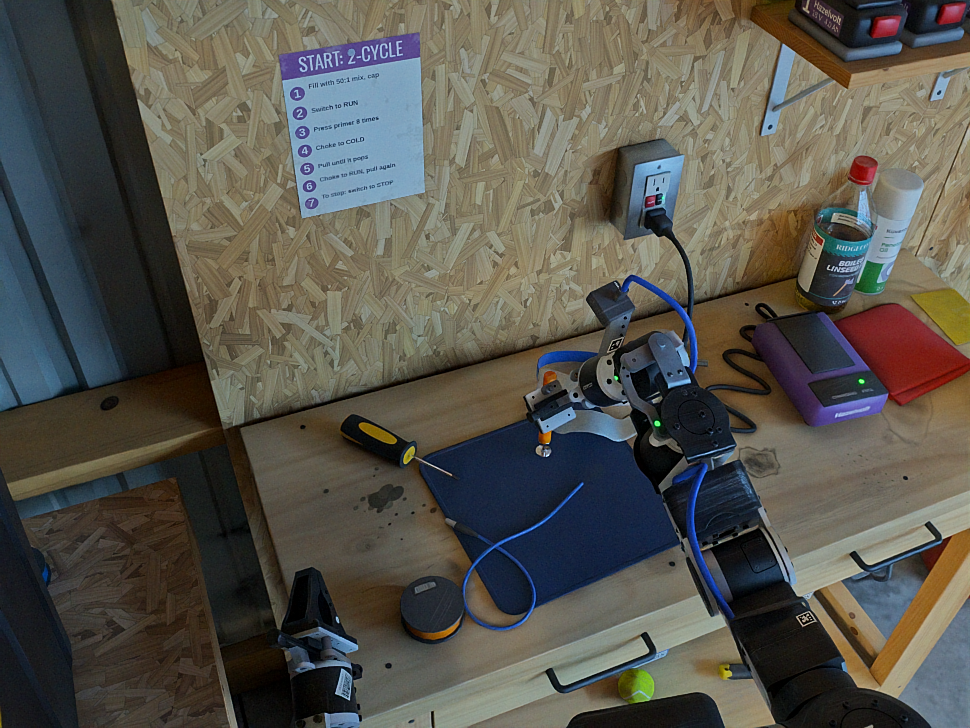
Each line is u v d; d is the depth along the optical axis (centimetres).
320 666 82.5
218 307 110.9
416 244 116.2
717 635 180.4
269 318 114.9
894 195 133.8
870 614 206.7
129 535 118.1
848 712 63.5
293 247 109.4
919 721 62.8
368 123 102.4
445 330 128.1
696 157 124.9
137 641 107.4
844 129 132.4
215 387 118.9
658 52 111.1
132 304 123.8
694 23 110.3
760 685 73.1
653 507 115.2
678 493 83.5
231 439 126.0
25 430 124.0
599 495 116.4
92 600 111.2
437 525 113.0
